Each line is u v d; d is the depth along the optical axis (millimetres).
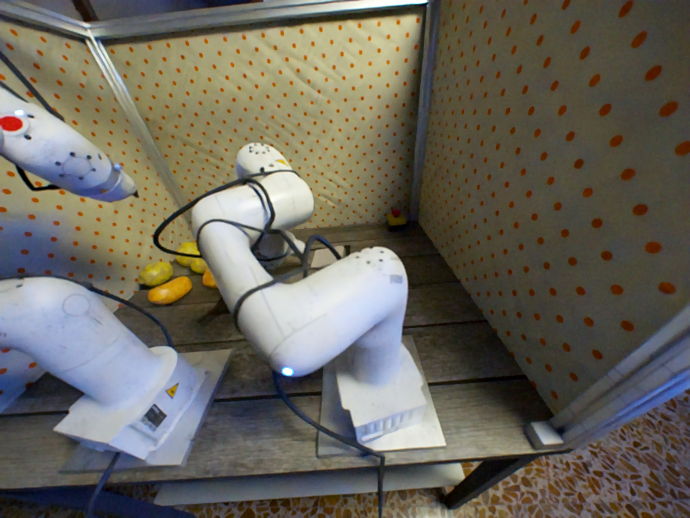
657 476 771
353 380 317
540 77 311
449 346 447
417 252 746
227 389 408
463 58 496
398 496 786
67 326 244
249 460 319
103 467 313
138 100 691
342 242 845
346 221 969
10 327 216
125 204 669
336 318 176
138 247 700
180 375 366
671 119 189
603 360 260
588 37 246
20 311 218
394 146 801
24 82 262
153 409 319
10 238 433
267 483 680
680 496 727
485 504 753
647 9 196
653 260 209
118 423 294
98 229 591
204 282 634
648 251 212
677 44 181
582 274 277
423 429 324
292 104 715
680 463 793
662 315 205
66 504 450
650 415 919
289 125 749
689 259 186
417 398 293
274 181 306
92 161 296
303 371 171
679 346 181
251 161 322
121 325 308
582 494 753
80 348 258
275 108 720
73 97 557
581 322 283
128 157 690
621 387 225
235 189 285
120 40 611
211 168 819
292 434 342
